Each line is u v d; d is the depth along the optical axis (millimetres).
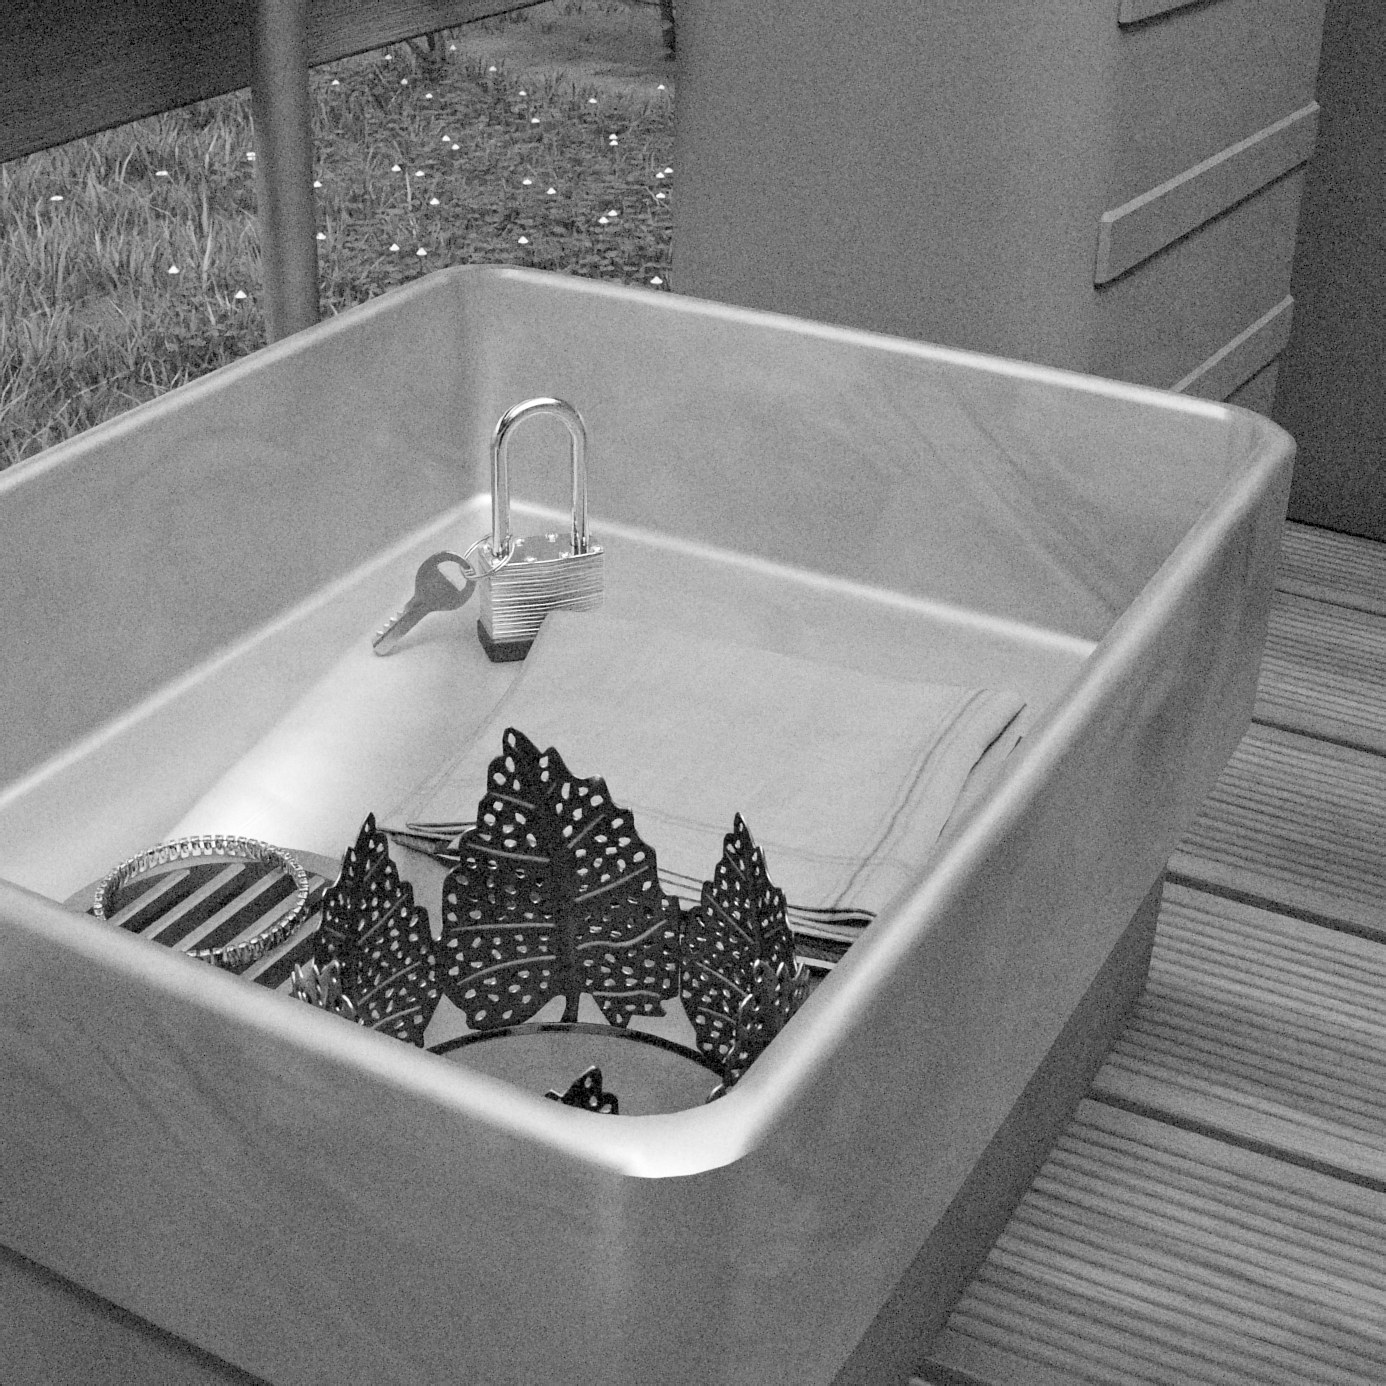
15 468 593
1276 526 631
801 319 718
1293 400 1111
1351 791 884
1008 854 438
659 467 769
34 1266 497
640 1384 365
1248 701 664
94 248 3304
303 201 720
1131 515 681
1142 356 825
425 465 778
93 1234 434
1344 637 1015
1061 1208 653
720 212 806
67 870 582
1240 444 650
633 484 778
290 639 710
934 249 761
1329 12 1007
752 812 583
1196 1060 722
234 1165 394
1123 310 790
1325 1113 696
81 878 579
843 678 641
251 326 2821
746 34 765
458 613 729
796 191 783
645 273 3035
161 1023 385
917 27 725
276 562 710
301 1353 413
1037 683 690
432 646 707
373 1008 490
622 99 4319
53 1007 402
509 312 771
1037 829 455
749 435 743
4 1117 432
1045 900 480
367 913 477
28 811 609
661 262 3201
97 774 629
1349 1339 600
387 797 620
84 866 584
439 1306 381
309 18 760
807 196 781
